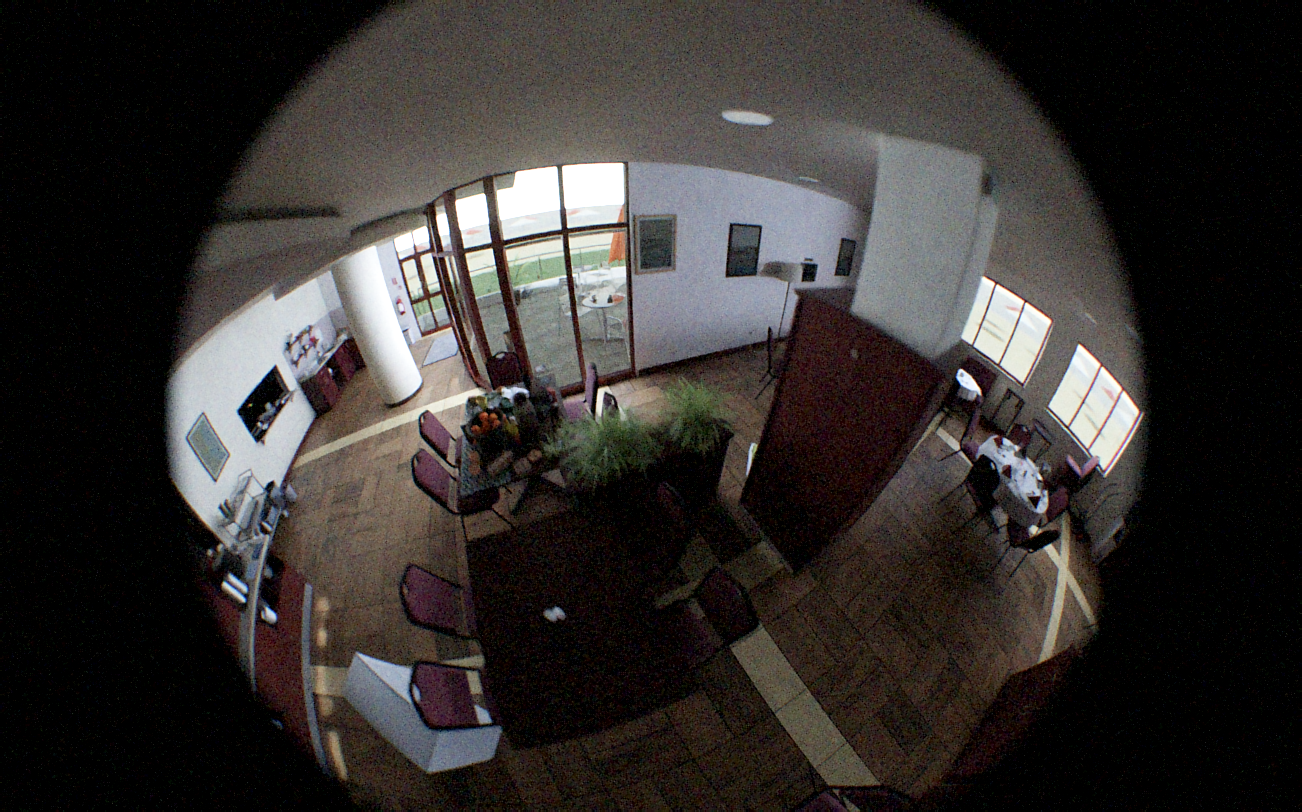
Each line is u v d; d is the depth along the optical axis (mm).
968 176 405
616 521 2146
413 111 367
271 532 1360
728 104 750
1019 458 1773
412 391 3843
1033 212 340
